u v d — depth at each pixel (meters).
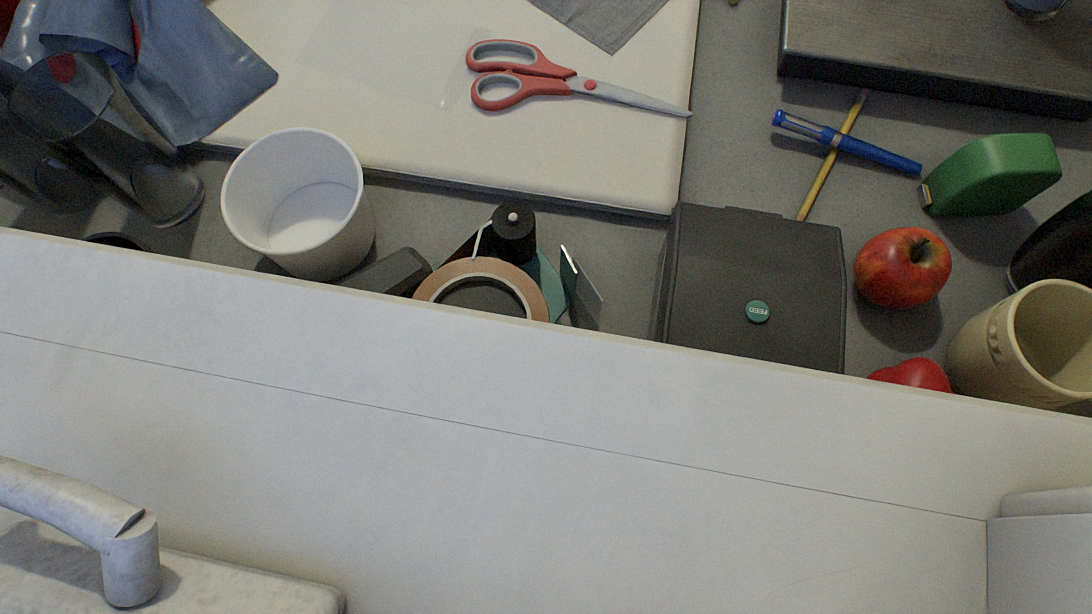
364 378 0.237
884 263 0.492
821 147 0.589
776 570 0.212
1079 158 0.579
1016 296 0.443
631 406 0.231
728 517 0.218
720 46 0.629
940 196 0.544
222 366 0.240
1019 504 0.207
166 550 0.211
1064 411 0.473
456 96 0.599
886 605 0.208
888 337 0.529
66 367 0.242
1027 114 0.595
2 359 0.243
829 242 0.461
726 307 0.436
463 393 0.235
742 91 0.611
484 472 0.225
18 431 0.234
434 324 0.243
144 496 0.225
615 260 0.558
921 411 0.228
